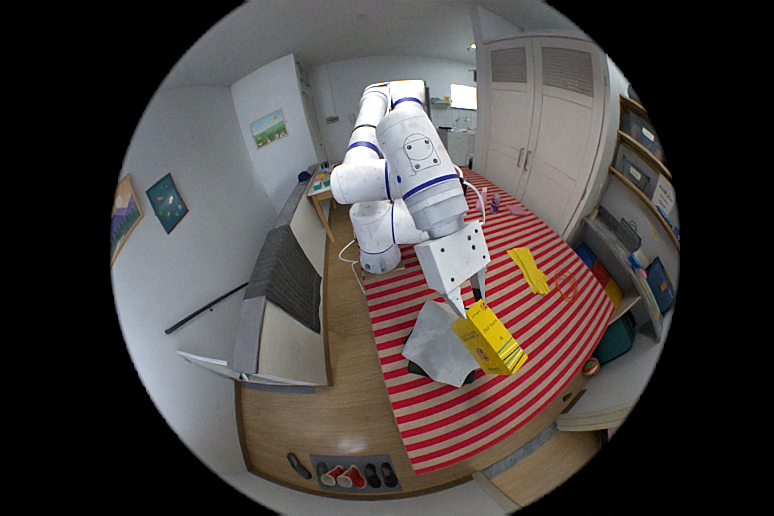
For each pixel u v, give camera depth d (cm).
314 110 230.9
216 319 89.9
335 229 230.3
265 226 218.8
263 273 74.4
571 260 64.6
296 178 235.2
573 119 42.3
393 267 74.4
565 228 79.2
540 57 31.6
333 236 219.5
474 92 275.0
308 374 75.9
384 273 74.7
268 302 67.1
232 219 142.5
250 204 183.1
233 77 70.5
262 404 74.3
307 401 84.7
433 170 21.1
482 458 43.0
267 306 65.3
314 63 158.7
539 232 83.7
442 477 37.5
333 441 62.8
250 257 170.2
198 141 69.3
